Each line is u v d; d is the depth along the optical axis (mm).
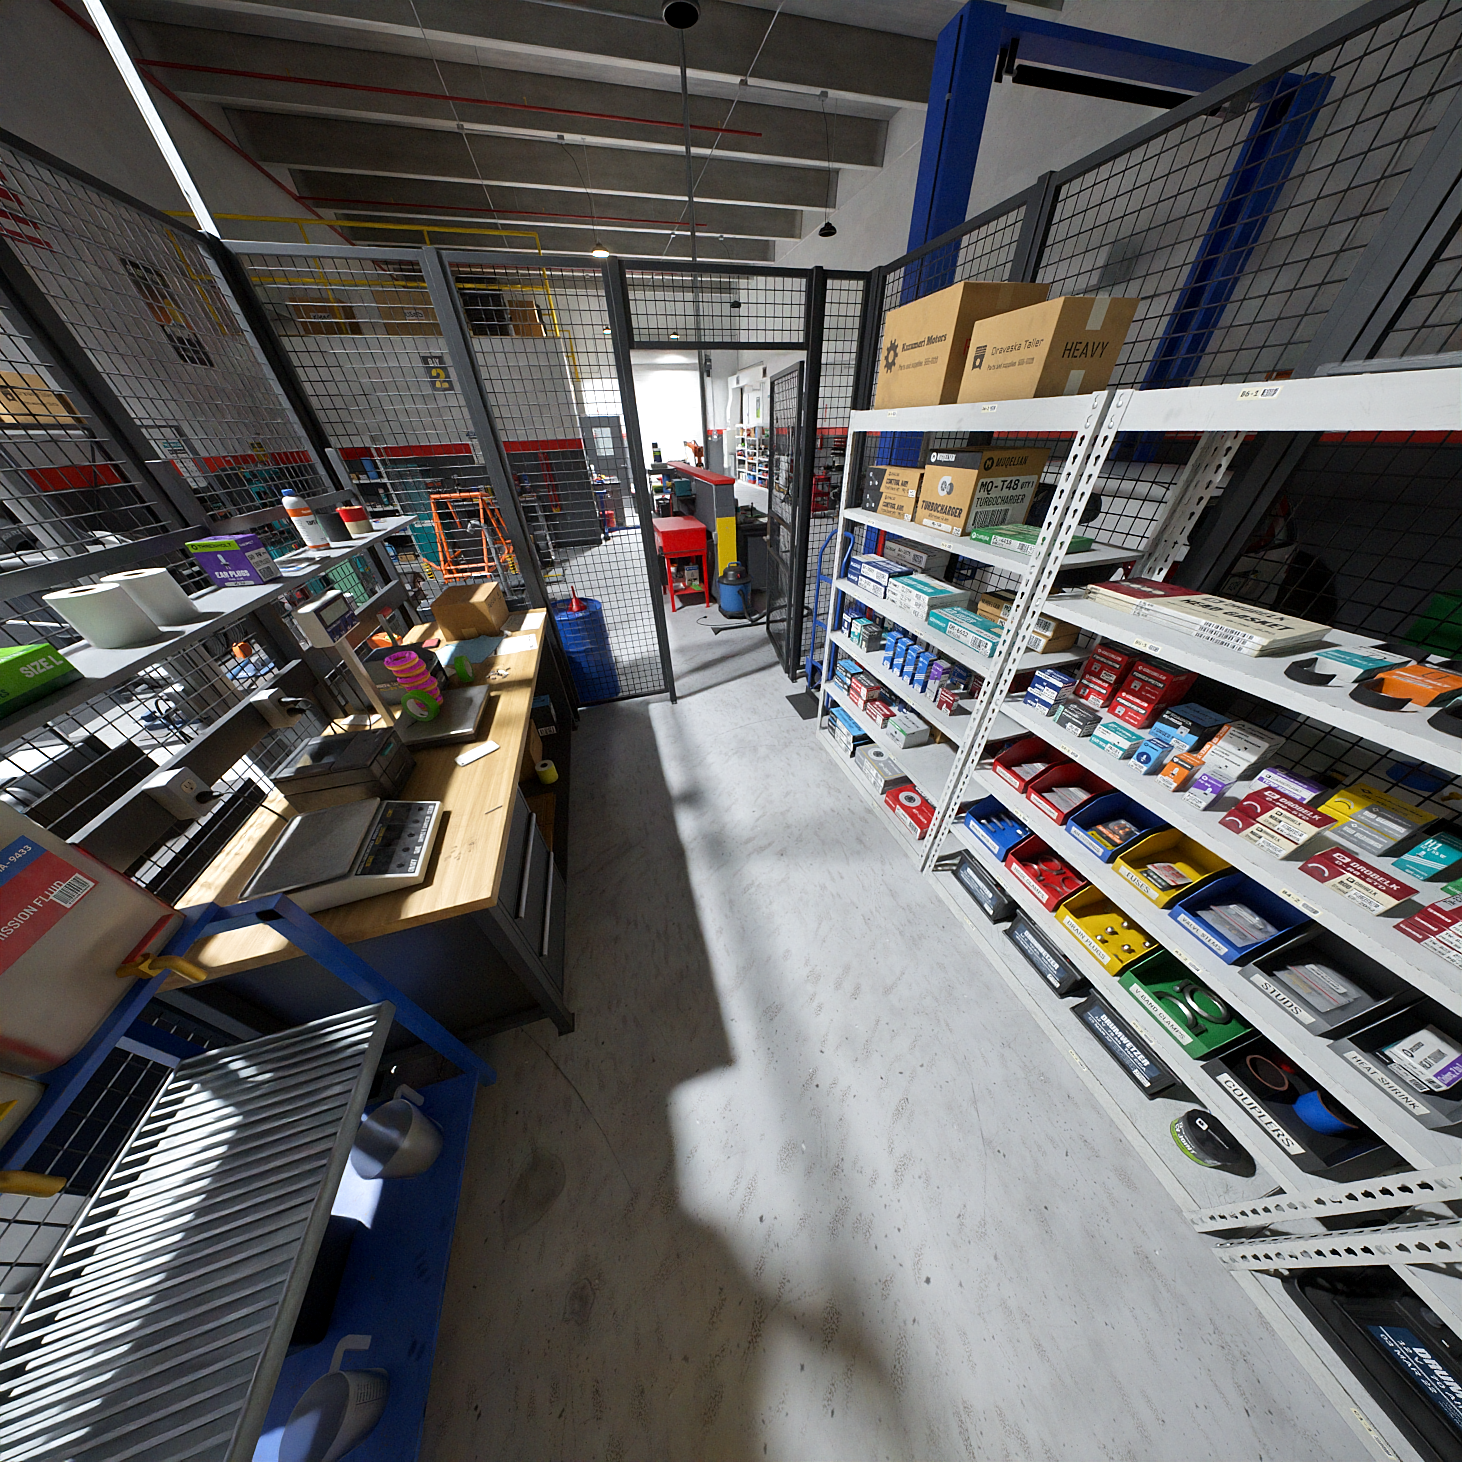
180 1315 667
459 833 1187
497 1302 1093
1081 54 2788
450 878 1067
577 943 1854
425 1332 965
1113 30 4460
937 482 1621
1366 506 3559
